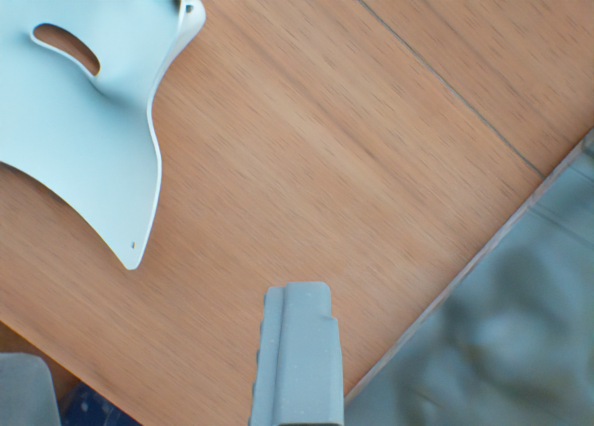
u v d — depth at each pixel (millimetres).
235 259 500
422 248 465
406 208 453
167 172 475
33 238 527
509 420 509
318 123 435
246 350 541
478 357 486
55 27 438
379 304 495
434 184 441
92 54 442
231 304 521
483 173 430
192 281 518
